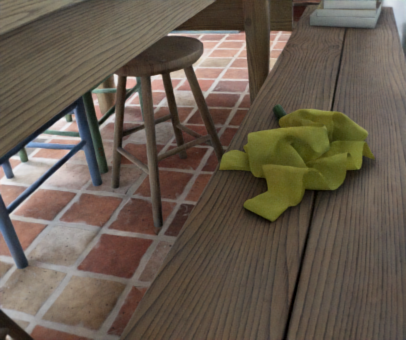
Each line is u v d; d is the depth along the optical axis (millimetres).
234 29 1772
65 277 1121
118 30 605
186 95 2088
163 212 1323
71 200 1422
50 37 471
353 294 428
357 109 784
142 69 1078
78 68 527
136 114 1952
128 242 1220
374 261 464
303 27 1292
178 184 1446
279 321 410
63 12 486
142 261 1152
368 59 1010
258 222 539
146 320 425
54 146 1441
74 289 1081
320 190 584
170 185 1445
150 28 697
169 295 451
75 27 511
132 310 1009
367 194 567
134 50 656
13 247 1115
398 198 553
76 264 1161
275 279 457
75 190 1471
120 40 614
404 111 763
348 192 574
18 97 435
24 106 445
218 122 1810
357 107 791
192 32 3055
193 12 867
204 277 469
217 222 547
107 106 1958
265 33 1555
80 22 519
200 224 546
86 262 1162
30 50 443
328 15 1268
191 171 1510
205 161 1558
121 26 612
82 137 1379
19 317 1014
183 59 1098
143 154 1637
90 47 546
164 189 1428
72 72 517
